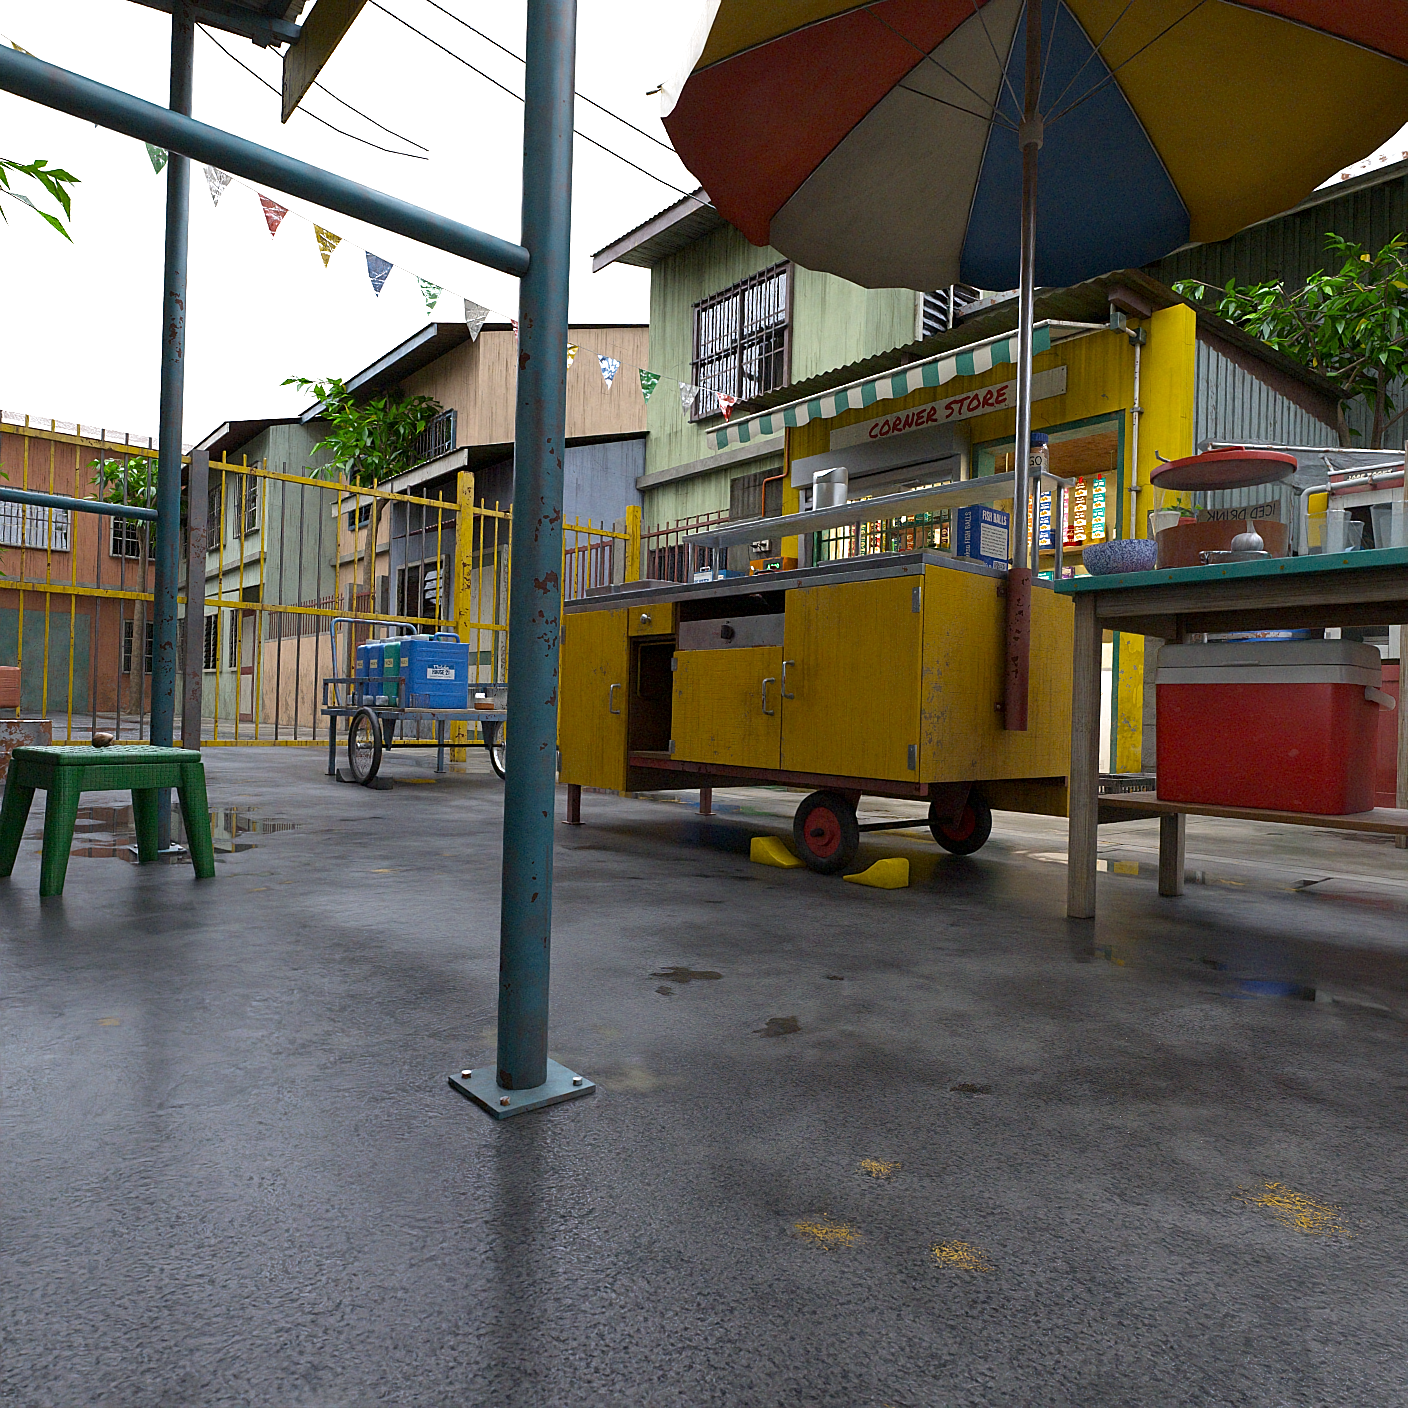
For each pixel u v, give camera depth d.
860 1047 1.205
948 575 2.290
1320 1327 0.668
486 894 2.110
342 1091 1.025
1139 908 2.156
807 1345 0.634
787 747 2.540
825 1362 0.618
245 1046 1.149
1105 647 7.678
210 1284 0.682
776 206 3.114
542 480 1.027
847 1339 0.641
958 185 3.116
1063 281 3.258
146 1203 0.788
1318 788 1.803
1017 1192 0.846
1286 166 2.719
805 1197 0.827
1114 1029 1.303
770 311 8.979
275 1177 0.837
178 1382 0.584
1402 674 3.389
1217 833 3.687
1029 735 2.544
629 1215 0.790
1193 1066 1.170
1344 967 1.675
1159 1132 0.979
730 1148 0.916
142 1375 0.589
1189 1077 1.133
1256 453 1.978
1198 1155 0.929
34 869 2.260
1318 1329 0.665
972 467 5.502
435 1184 0.832
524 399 1.030
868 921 1.942
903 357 5.450
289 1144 0.900
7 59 0.725
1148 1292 0.703
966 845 2.870
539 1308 0.665
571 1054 1.153
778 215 3.169
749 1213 0.799
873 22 2.526
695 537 3.714
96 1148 0.881
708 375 9.659
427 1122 0.955
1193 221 3.069
